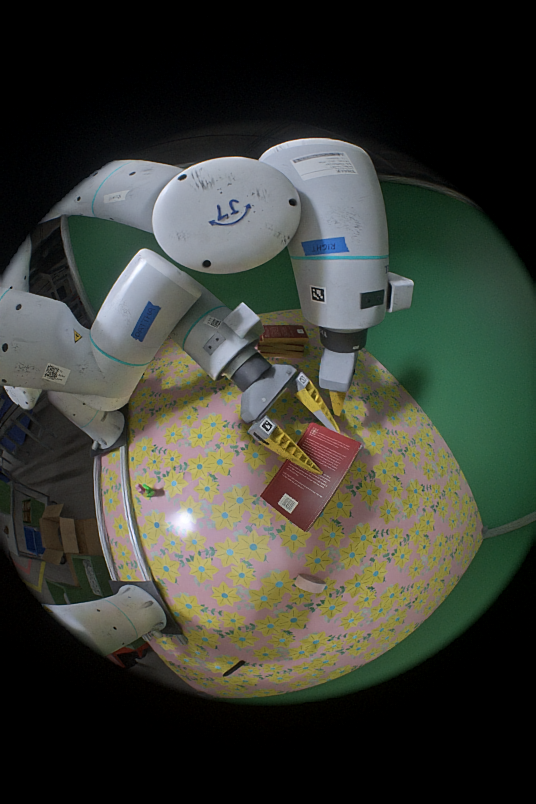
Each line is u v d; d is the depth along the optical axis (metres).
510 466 0.180
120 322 0.125
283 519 0.389
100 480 0.396
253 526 0.378
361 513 0.389
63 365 0.096
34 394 0.153
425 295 0.389
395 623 0.149
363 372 0.700
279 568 0.316
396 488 0.421
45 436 1.299
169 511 0.382
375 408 0.590
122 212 0.058
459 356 0.362
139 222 0.084
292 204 0.060
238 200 0.052
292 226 0.073
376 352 0.749
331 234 0.078
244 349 0.235
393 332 0.611
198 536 0.353
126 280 0.105
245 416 0.246
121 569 0.252
